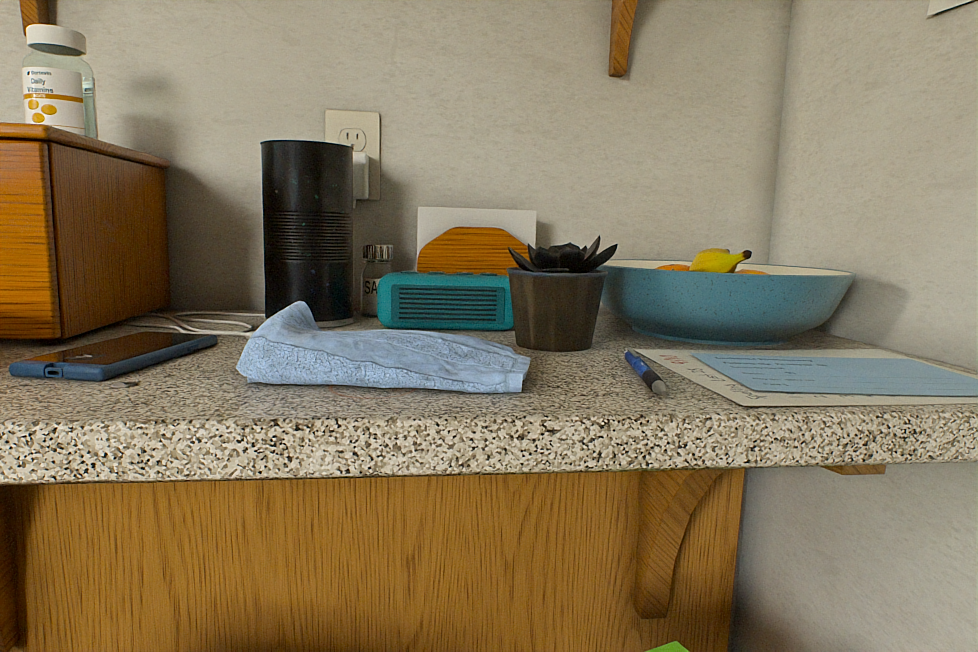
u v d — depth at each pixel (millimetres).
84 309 589
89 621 826
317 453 369
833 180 781
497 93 835
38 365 440
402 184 836
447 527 874
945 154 617
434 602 888
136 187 700
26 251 529
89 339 591
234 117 796
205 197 806
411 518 864
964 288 595
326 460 370
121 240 664
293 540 847
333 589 865
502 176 852
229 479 368
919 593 643
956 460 432
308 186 665
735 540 938
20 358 503
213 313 772
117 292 656
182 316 753
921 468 643
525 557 896
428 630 893
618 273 667
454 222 790
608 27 841
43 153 522
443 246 777
